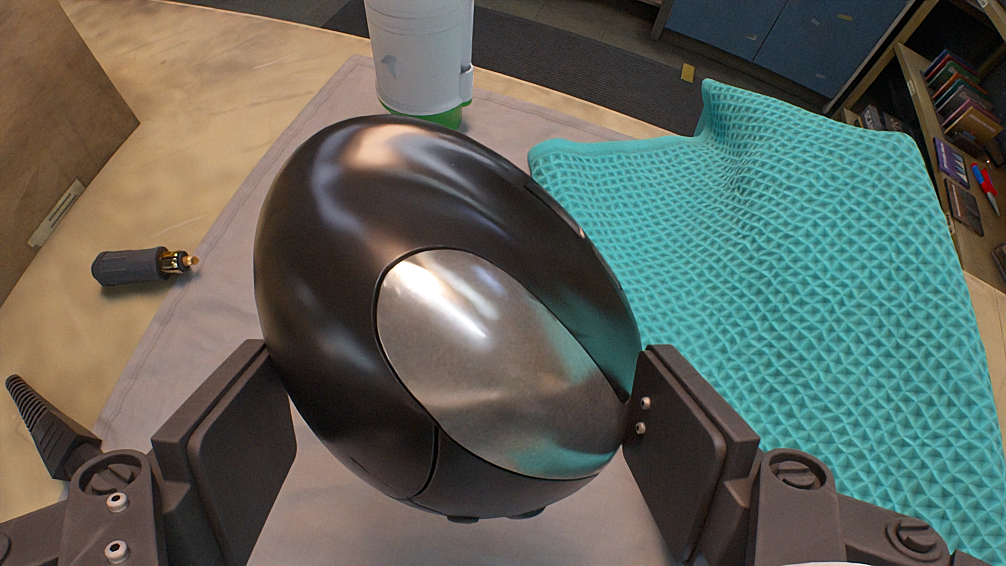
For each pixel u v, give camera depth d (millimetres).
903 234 163
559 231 100
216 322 208
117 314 203
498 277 76
